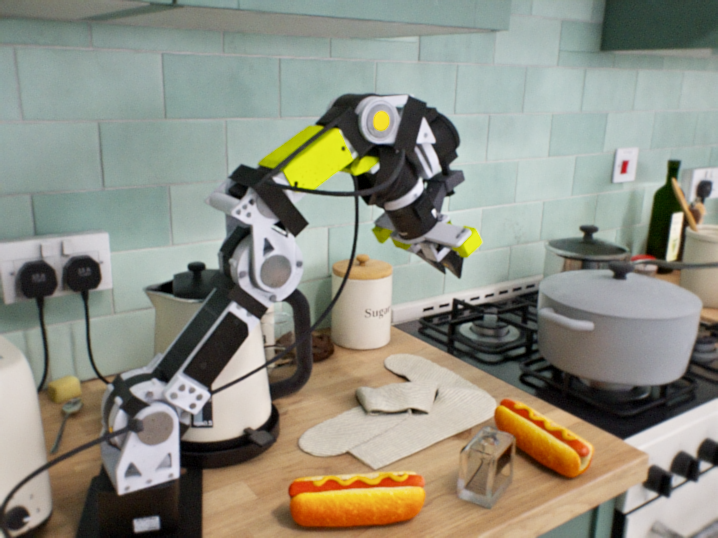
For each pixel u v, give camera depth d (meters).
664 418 1.025
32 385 0.702
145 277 1.096
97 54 0.978
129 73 1.009
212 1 0.727
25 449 0.693
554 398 1.080
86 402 1.015
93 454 0.878
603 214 1.752
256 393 0.879
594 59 1.590
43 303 0.967
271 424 0.929
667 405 1.064
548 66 1.511
